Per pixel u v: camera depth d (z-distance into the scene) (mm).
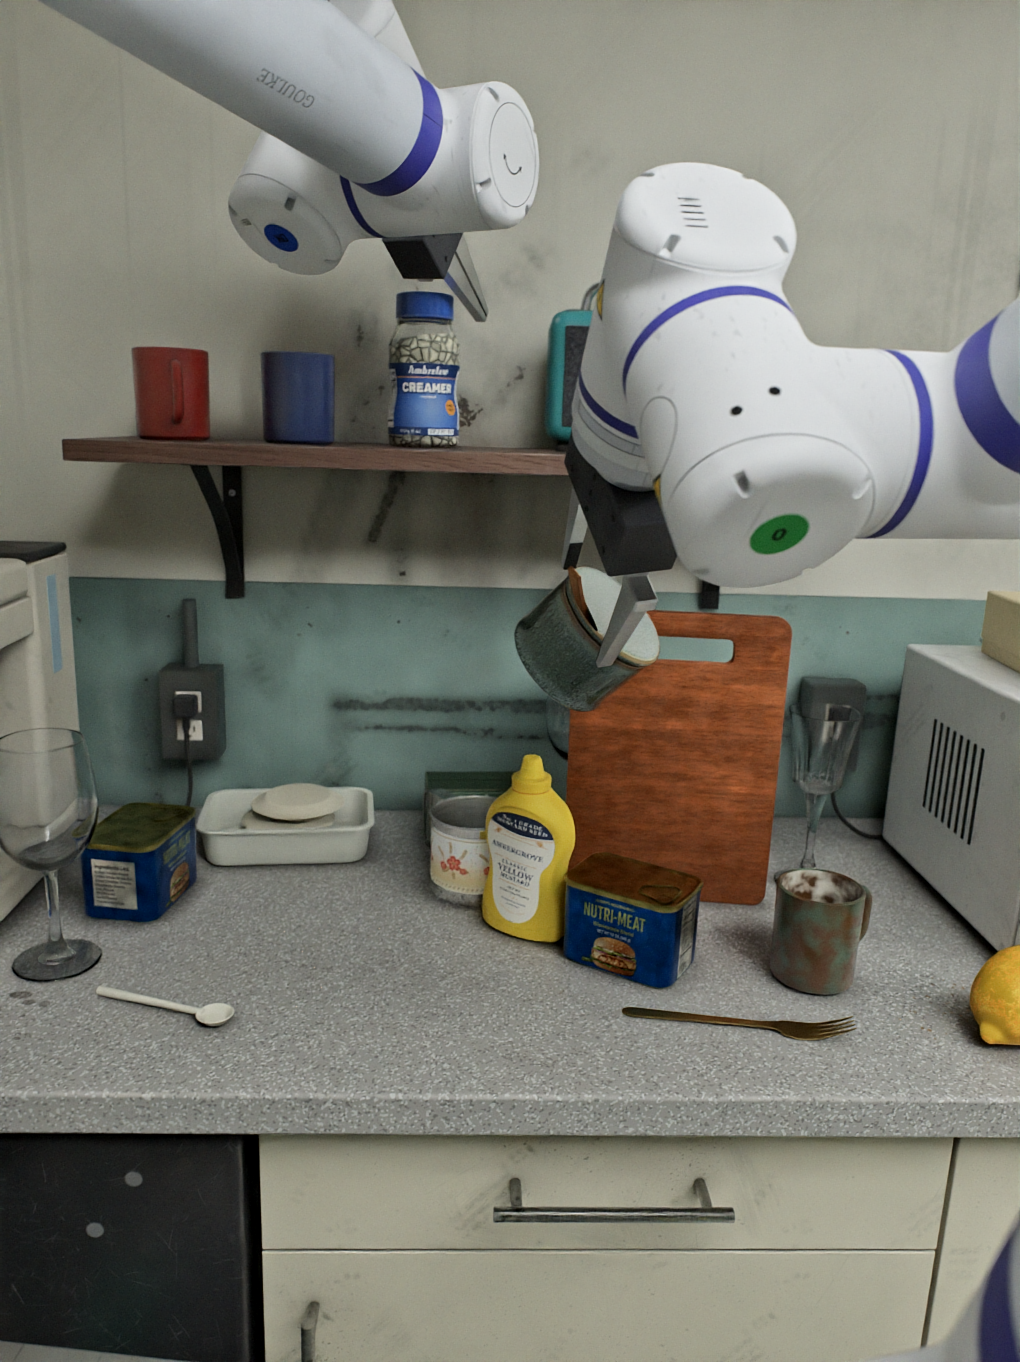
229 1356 908
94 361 1264
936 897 1197
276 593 1341
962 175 1244
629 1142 880
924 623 1379
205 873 1199
